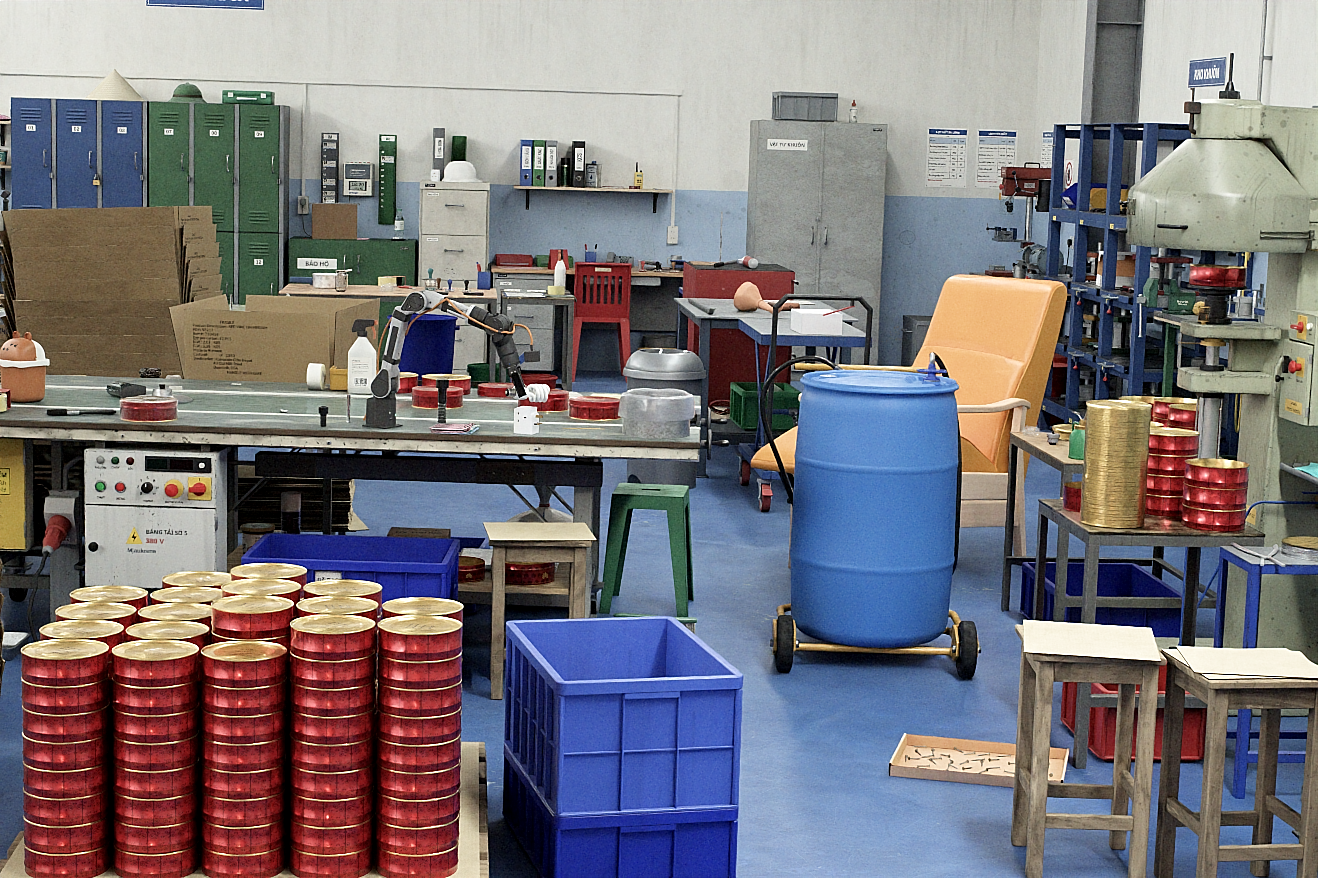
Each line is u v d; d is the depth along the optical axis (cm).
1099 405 578.8
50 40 1485.7
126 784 431.2
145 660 426.3
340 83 1504.5
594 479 673.0
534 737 495.8
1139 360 1114.6
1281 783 576.2
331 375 746.4
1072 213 1231.8
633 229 1537.6
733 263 1229.7
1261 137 639.7
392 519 929.4
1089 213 1197.8
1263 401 658.4
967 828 530.2
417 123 1514.5
